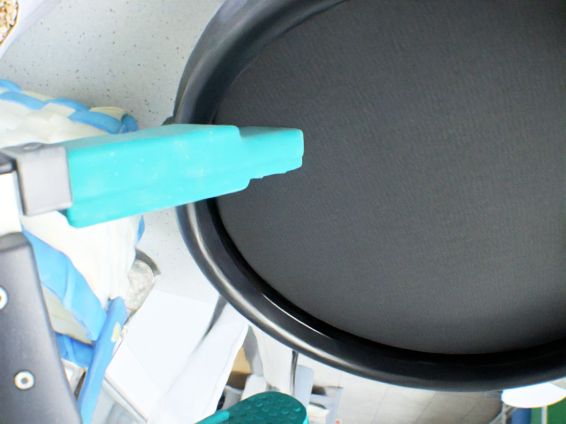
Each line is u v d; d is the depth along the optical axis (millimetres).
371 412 2929
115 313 204
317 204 176
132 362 842
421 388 228
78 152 83
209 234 186
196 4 182
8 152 82
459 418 2705
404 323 223
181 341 1120
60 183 80
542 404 1385
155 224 312
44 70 230
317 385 2766
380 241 182
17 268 69
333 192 169
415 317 216
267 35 106
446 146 140
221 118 157
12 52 224
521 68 113
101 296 199
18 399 71
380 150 149
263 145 117
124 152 90
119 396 885
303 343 226
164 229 313
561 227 150
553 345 203
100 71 222
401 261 188
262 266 217
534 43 106
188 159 101
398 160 150
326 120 146
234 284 204
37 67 229
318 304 229
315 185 169
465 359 231
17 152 77
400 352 242
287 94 143
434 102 130
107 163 87
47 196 78
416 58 121
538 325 197
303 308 236
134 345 870
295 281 219
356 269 200
